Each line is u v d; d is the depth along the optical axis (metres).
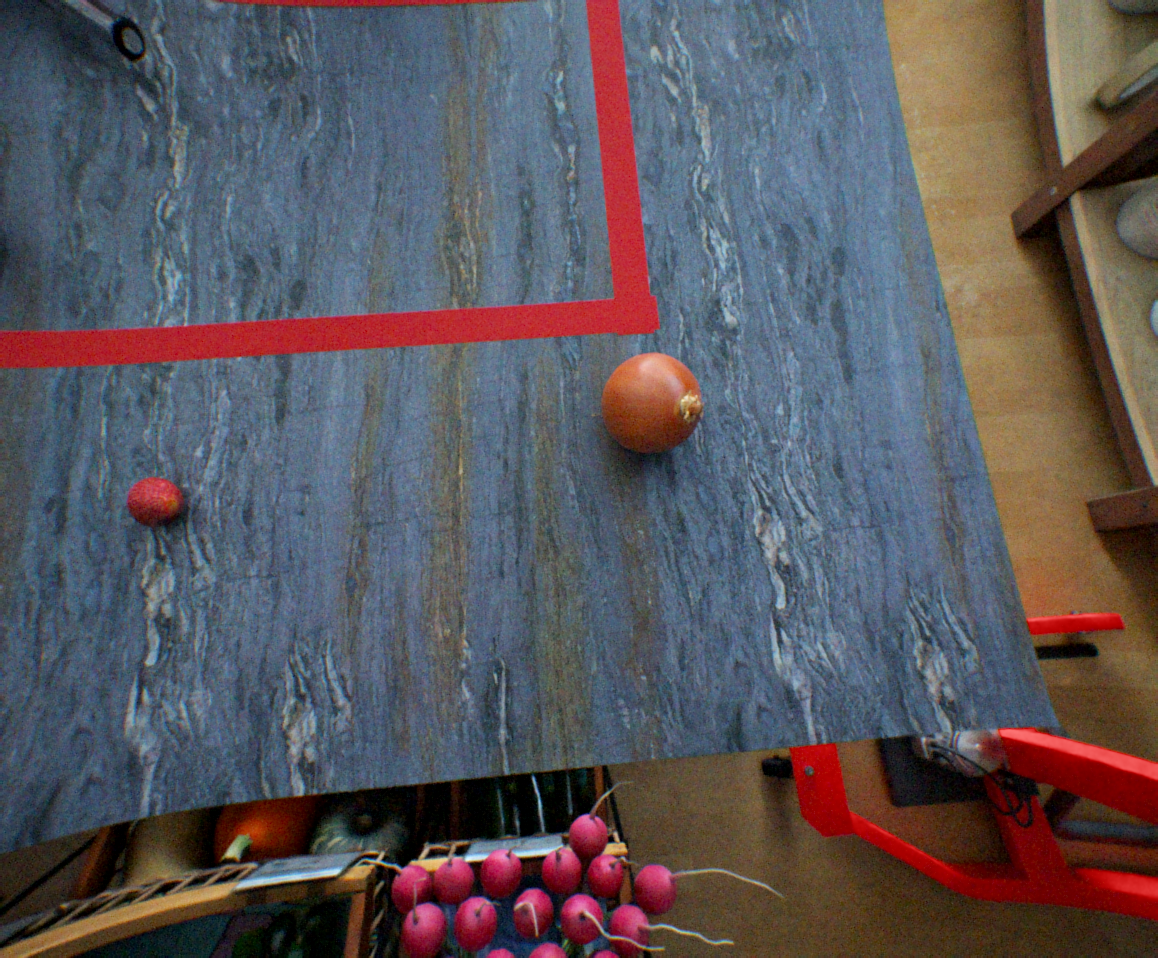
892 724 0.506
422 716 0.497
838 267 0.603
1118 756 1.045
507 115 0.633
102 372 0.556
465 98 0.636
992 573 0.537
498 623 0.515
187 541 0.524
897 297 0.597
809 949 1.241
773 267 0.601
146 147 0.610
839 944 1.246
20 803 0.478
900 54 1.761
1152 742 1.356
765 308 0.590
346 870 0.767
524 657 0.509
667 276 0.596
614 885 0.689
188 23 0.643
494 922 0.670
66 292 0.573
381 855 0.829
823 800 1.217
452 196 0.609
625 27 0.663
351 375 0.563
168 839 1.089
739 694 0.508
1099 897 1.211
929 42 1.770
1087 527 1.459
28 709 0.491
